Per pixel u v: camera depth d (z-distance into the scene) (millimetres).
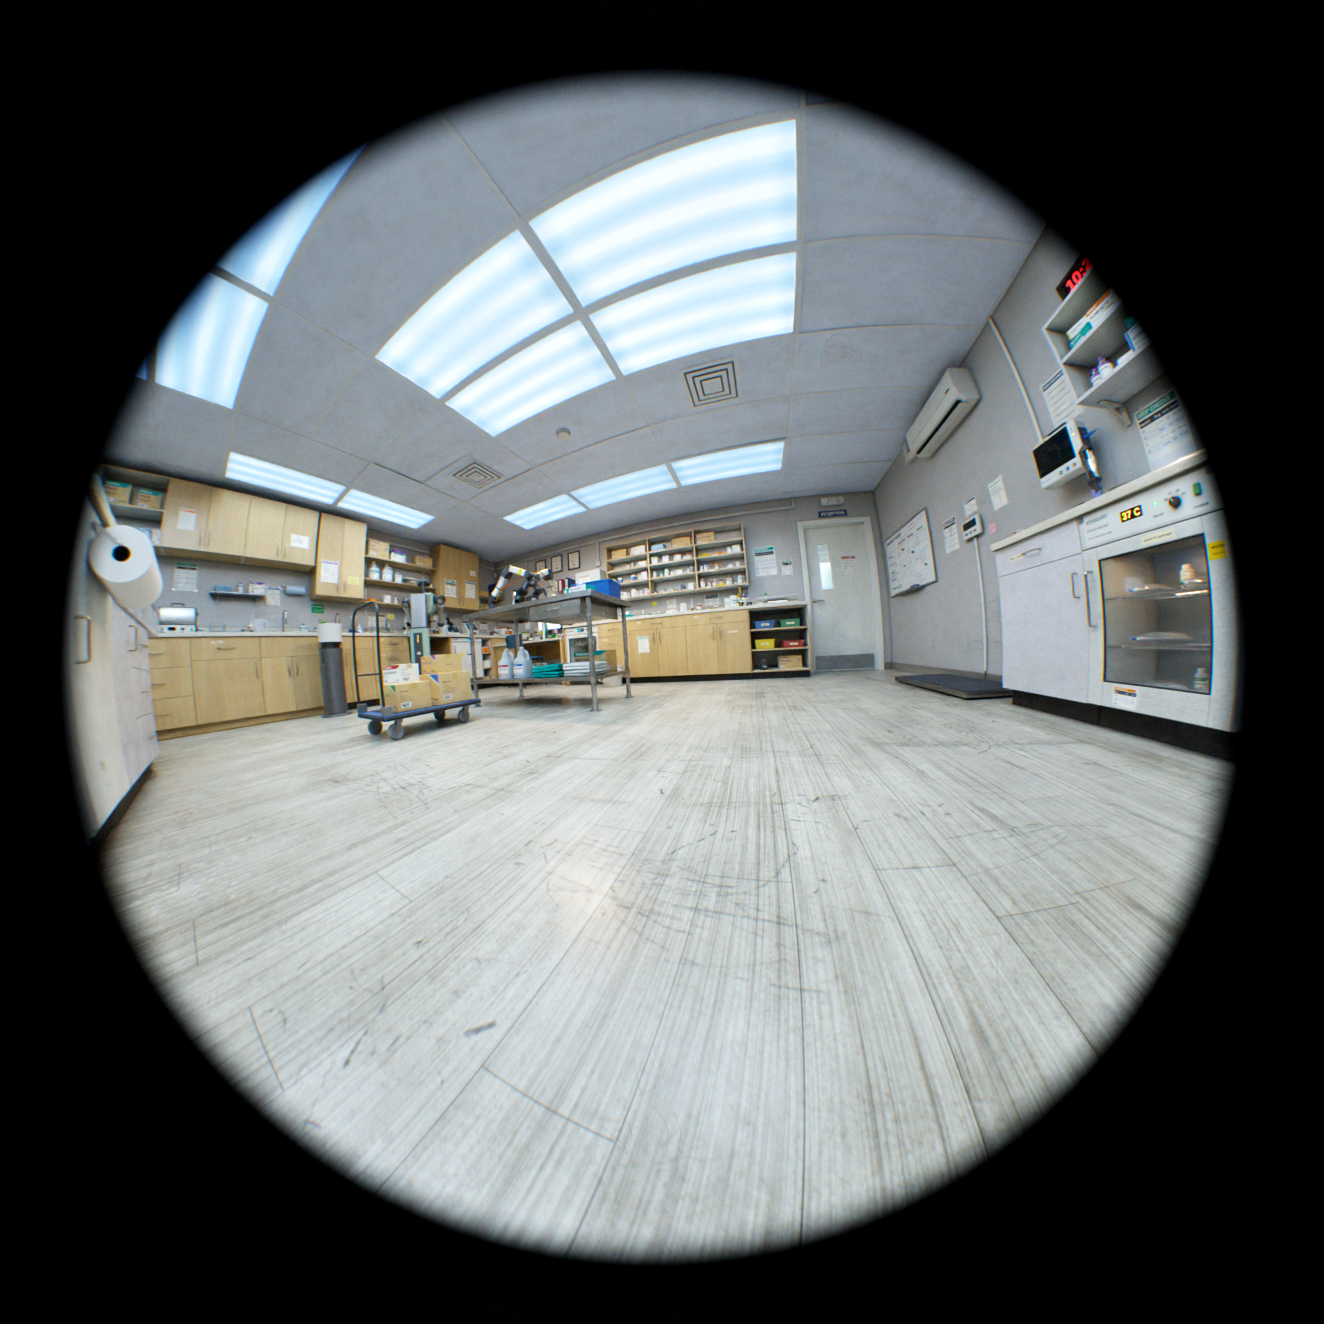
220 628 1560
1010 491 1216
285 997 150
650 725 1640
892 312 1052
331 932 266
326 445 1649
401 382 1392
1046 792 428
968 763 678
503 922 361
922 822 489
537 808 742
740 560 4064
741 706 1982
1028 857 297
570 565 5004
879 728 1161
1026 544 904
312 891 329
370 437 1776
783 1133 104
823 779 782
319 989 180
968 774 620
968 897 283
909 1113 88
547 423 2191
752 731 1362
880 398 1798
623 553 4453
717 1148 102
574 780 931
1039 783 469
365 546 3112
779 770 890
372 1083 111
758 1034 197
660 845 570
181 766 666
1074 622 700
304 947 225
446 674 1792
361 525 2907
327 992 181
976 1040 118
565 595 2161
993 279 609
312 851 432
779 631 3945
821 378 1713
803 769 872
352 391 1296
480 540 4466
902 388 1635
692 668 3798
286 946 213
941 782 621
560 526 4407
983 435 1297
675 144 407
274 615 2189
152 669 928
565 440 2460
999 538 1411
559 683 4742
